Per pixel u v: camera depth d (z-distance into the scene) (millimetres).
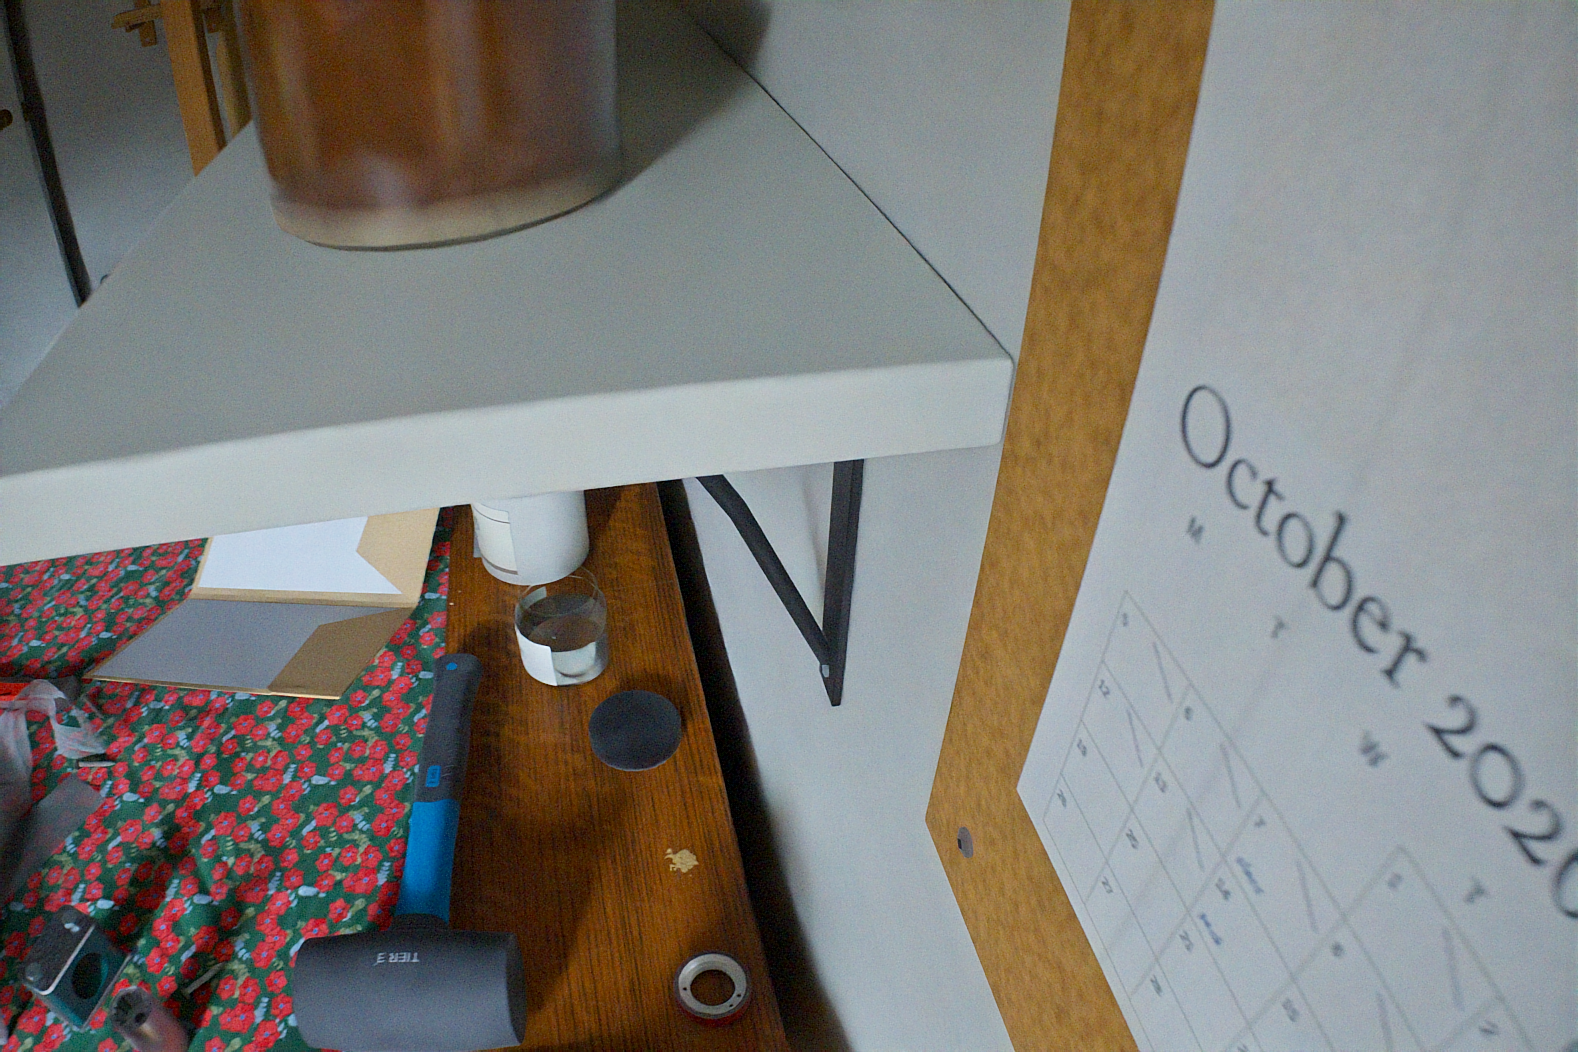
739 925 540
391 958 443
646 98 373
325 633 687
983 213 206
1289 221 95
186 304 222
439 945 454
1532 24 58
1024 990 198
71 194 2331
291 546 773
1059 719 166
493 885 555
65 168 2280
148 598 742
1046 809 174
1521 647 71
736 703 735
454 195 234
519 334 204
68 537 173
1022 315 195
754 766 681
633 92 383
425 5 202
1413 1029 83
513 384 187
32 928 492
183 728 635
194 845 558
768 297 219
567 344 200
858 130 281
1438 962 80
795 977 616
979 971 263
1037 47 168
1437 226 75
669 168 296
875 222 259
